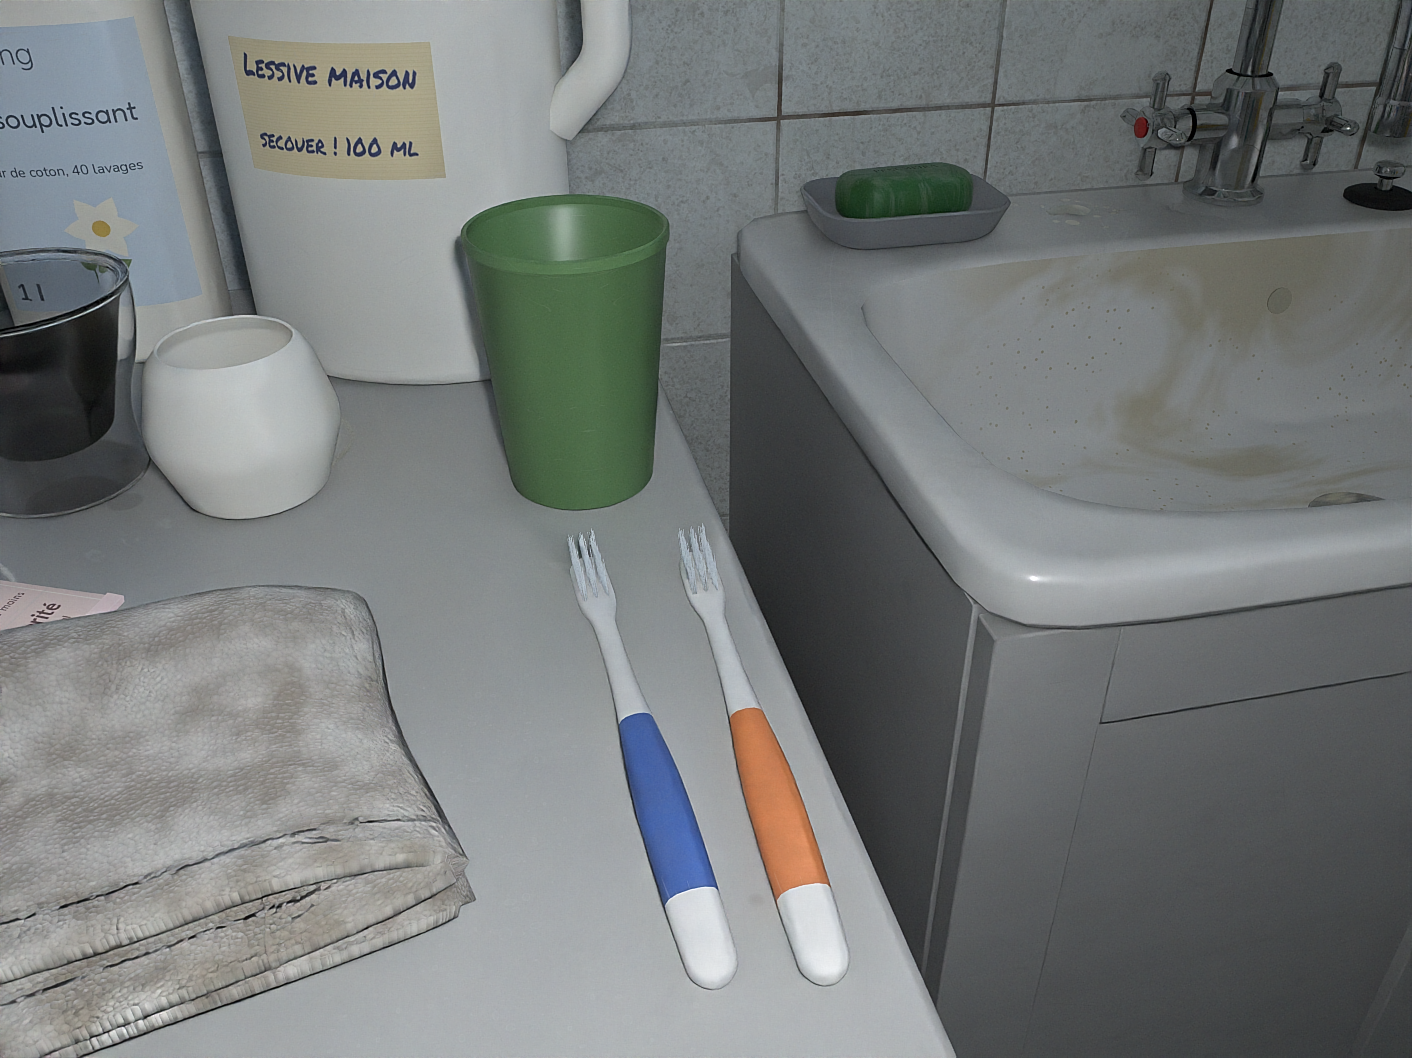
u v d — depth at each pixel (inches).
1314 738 22.13
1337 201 32.74
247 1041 11.04
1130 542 18.65
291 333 18.30
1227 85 31.25
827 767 14.08
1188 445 31.95
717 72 30.10
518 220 18.47
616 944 11.93
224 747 13.02
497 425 21.17
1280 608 19.63
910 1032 11.09
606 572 17.09
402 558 17.69
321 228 20.92
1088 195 33.21
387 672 15.49
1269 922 25.07
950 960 22.79
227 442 17.41
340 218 20.72
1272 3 30.13
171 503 19.03
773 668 15.52
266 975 11.11
